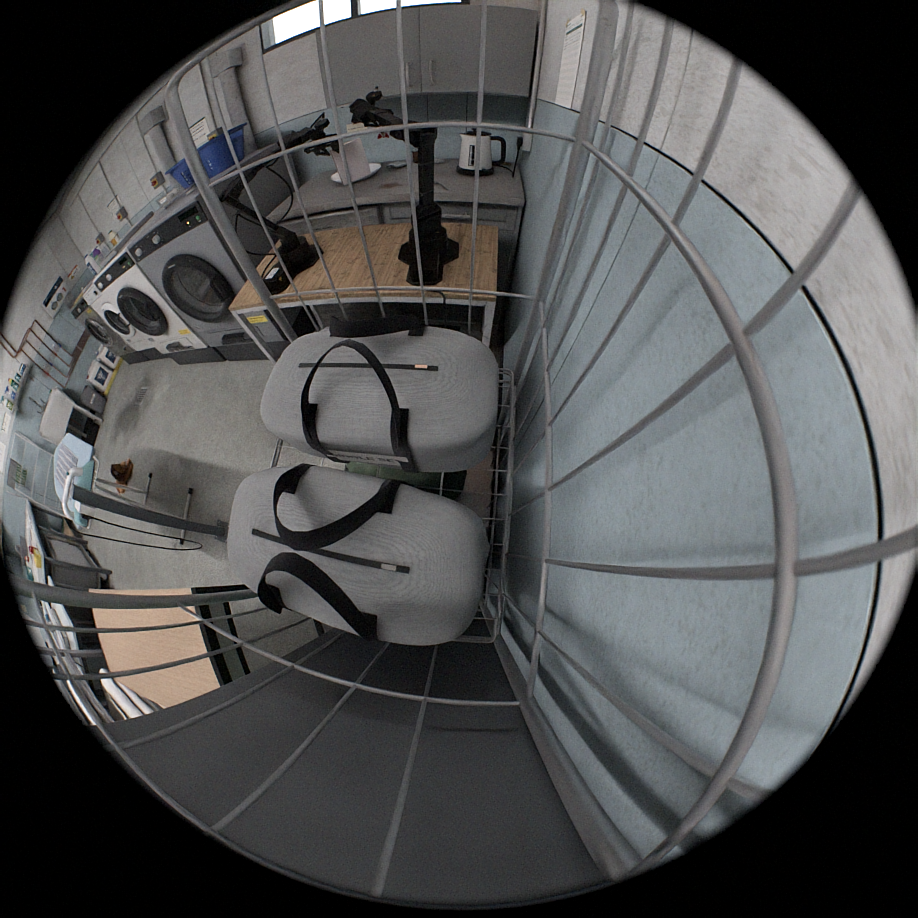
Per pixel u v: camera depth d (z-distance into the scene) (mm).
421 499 391
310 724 214
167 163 494
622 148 180
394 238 891
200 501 1298
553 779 107
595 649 222
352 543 345
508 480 581
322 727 155
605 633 214
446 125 203
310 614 328
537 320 521
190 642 422
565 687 252
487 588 839
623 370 260
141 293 817
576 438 386
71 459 455
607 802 74
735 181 66
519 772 171
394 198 887
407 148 235
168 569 1111
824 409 52
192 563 1154
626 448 247
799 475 66
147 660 344
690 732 66
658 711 104
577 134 190
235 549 338
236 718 158
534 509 577
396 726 262
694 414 153
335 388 429
